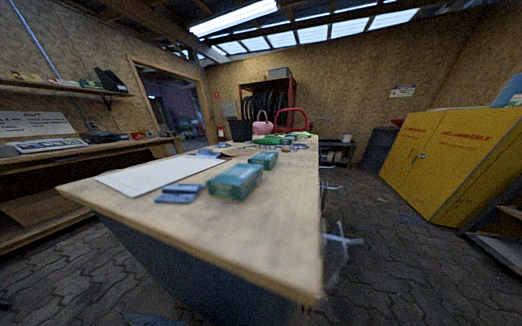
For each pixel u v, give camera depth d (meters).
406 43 1.719
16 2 1.062
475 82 1.393
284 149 0.576
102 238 1.080
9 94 1.094
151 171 0.396
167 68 2.136
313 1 1.942
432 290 0.693
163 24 2.124
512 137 0.730
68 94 1.349
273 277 0.124
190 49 2.630
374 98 2.076
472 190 0.895
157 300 0.691
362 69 1.975
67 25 1.281
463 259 0.834
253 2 1.476
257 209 0.216
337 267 0.243
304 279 0.120
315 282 0.118
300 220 0.190
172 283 0.453
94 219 1.308
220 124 3.207
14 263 0.904
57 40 1.247
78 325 0.616
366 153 2.158
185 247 0.174
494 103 0.955
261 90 2.584
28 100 1.169
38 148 0.928
